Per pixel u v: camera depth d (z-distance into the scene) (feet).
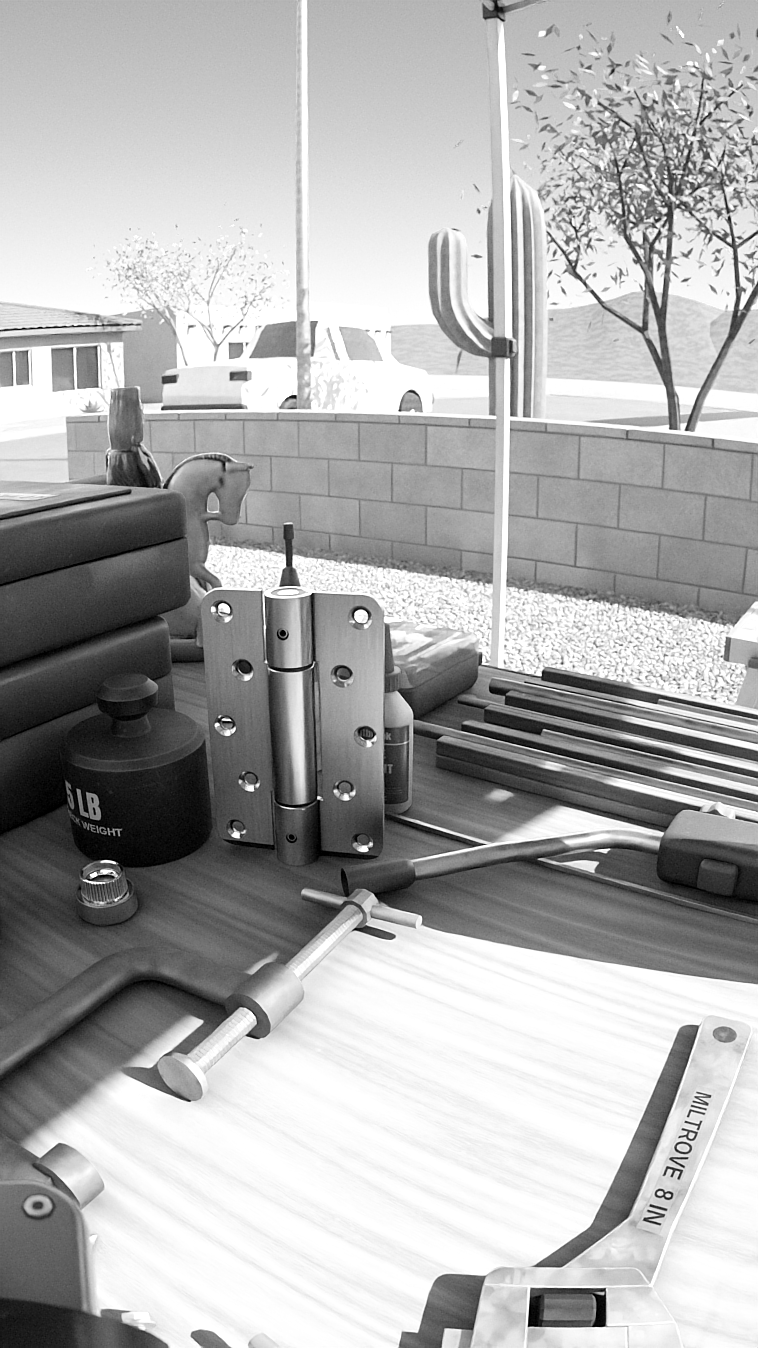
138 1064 1.018
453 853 1.421
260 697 1.442
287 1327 0.659
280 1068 1.022
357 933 1.301
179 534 1.797
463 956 1.241
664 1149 0.827
